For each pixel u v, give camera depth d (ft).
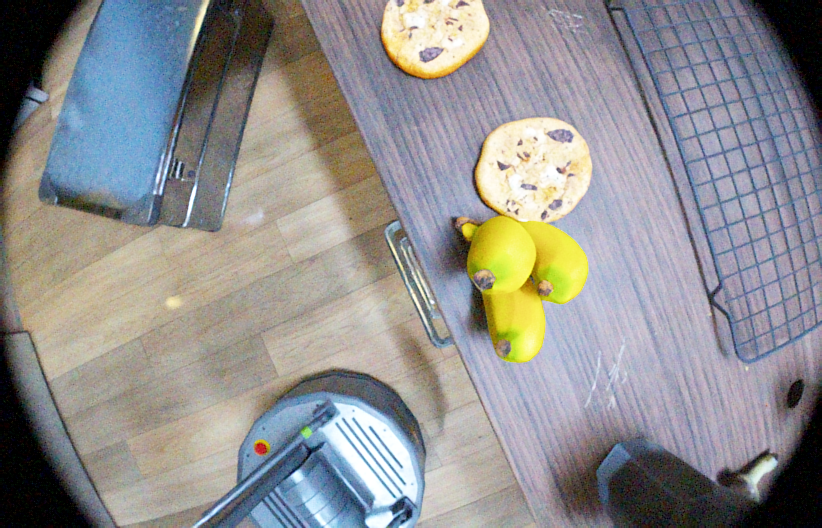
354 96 0.951
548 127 0.886
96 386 3.961
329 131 3.946
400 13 0.901
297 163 3.948
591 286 0.925
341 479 2.917
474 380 0.930
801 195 0.913
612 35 0.937
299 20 3.985
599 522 0.910
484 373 0.928
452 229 0.937
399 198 0.943
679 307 0.918
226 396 3.917
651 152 0.928
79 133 2.843
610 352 0.920
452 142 0.942
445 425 3.848
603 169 0.931
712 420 0.908
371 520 3.030
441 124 0.944
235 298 3.936
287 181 3.947
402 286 3.891
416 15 0.899
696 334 0.915
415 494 3.026
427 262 0.937
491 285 0.594
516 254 0.624
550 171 0.881
